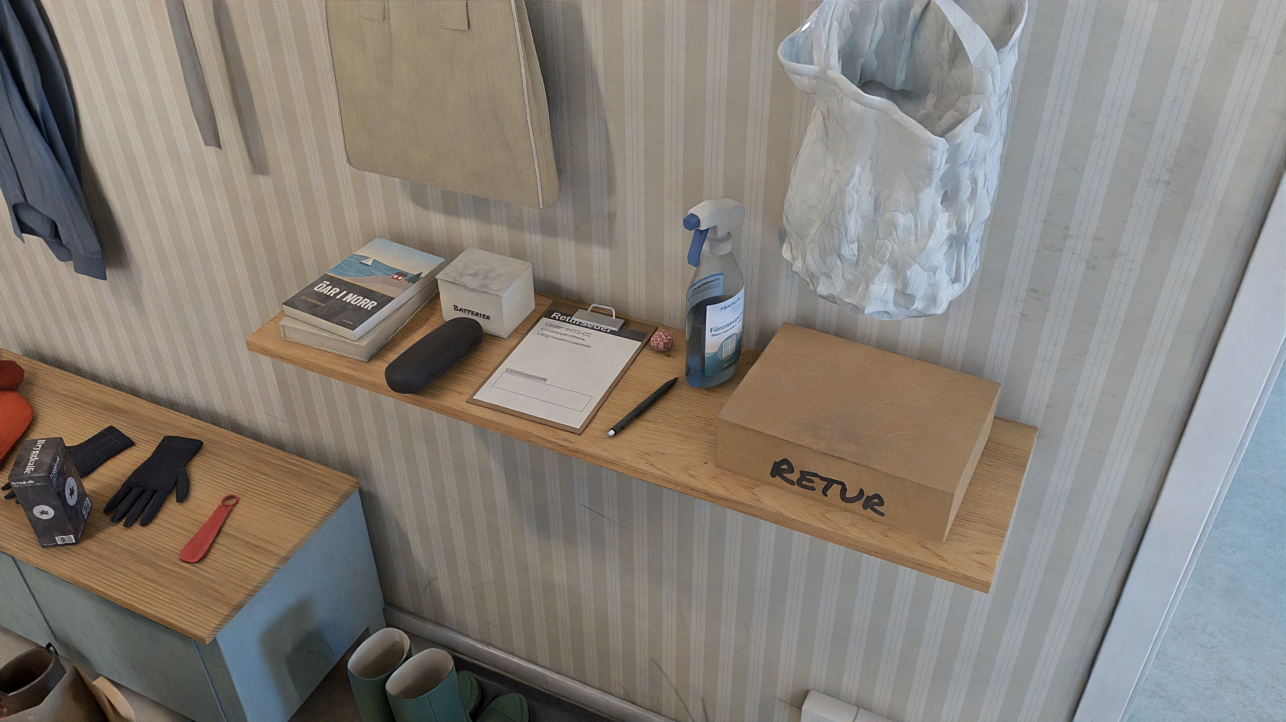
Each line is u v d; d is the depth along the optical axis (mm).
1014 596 1519
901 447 1202
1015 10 1014
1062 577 1463
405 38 1339
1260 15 996
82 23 1694
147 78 1700
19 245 2133
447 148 1411
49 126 1811
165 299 2018
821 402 1263
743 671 1885
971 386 1283
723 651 1878
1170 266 1163
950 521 1194
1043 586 1486
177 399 2197
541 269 1563
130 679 2051
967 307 1297
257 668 1895
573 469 1780
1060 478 1375
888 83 1139
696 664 1933
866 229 1113
